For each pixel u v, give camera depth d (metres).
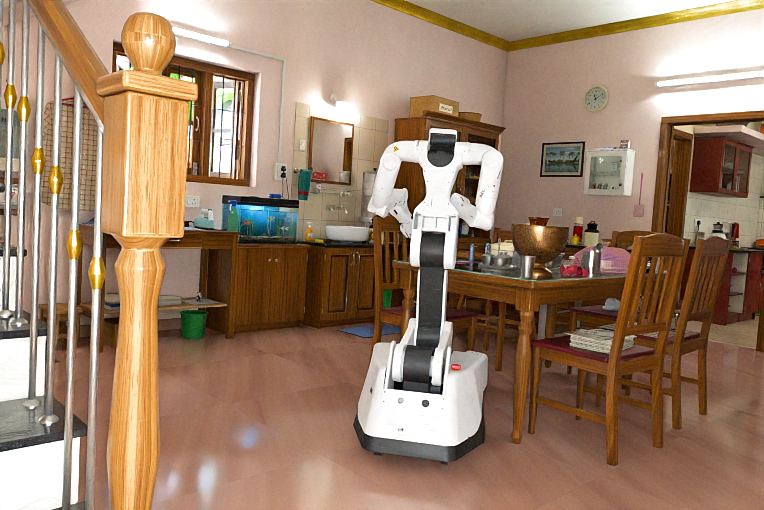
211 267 4.982
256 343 4.572
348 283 5.417
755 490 2.507
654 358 2.887
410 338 2.785
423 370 2.529
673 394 3.221
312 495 2.219
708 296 3.398
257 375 3.723
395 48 6.220
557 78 6.971
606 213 6.552
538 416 3.280
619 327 2.647
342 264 5.353
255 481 2.302
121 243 0.992
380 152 6.199
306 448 2.647
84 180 4.267
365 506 2.162
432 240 2.778
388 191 2.946
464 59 6.940
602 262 3.634
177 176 0.998
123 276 0.988
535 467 2.599
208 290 5.018
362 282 5.529
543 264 2.979
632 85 6.350
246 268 4.839
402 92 6.340
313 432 2.840
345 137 5.855
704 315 3.400
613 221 6.496
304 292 5.241
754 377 4.493
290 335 4.929
